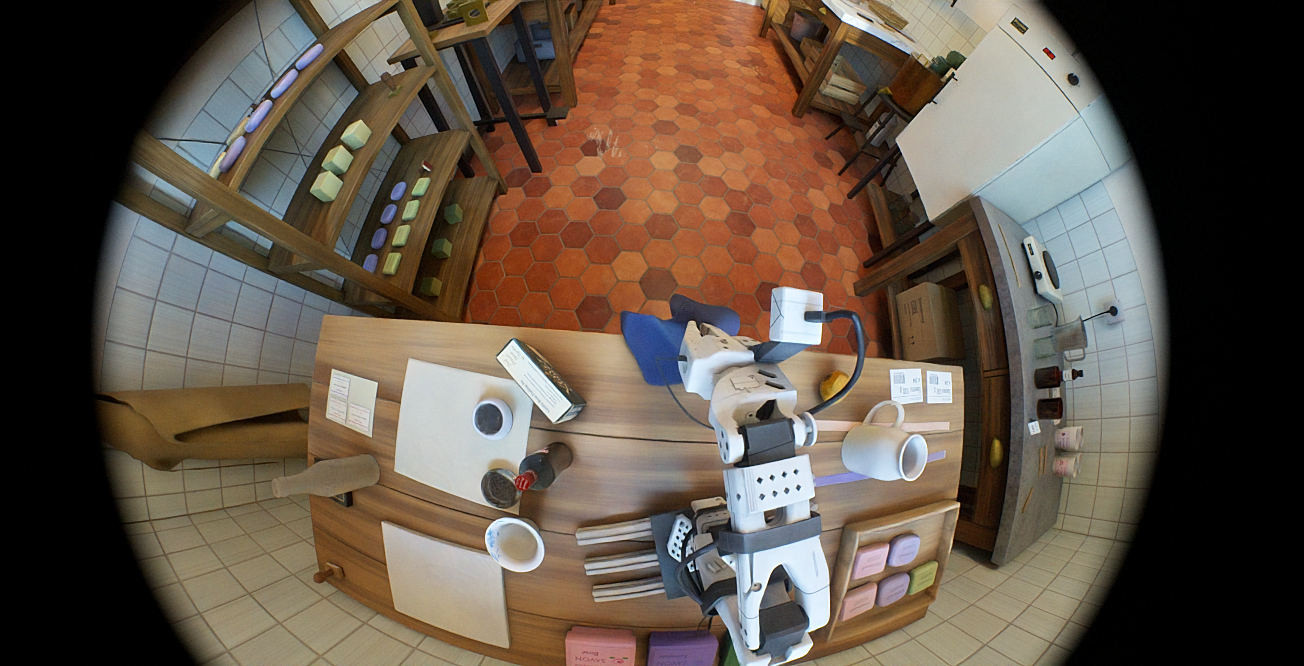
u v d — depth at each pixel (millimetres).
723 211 1450
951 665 163
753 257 1403
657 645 306
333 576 335
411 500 380
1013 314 456
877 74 1273
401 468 389
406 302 840
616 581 364
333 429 396
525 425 406
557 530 379
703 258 1398
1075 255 338
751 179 1497
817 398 414
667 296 1363
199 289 283
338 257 528
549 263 1391
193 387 274
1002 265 484
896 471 284
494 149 1543
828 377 387
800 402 413
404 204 912
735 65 1752
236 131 208
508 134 1567
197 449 234
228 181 198
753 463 161
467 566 352
